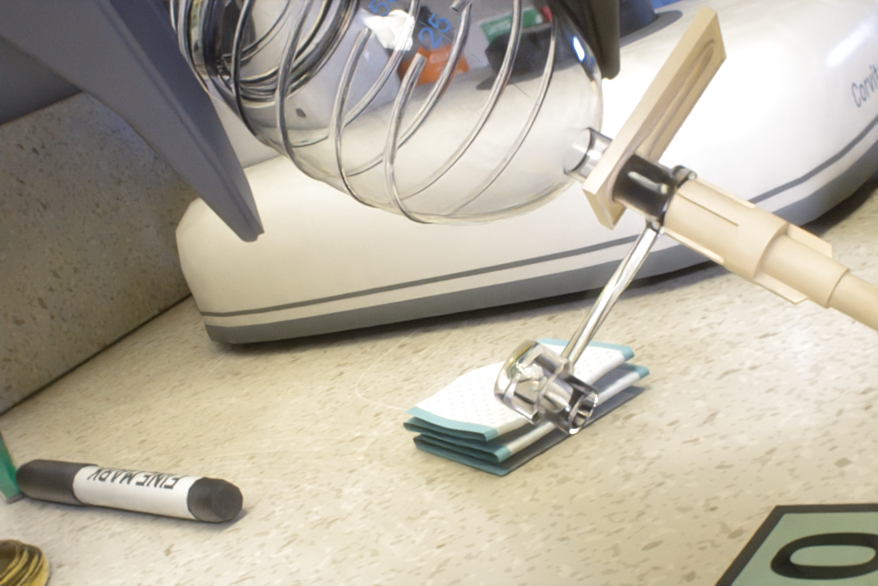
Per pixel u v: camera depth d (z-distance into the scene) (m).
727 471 0.277
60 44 0.144
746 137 0.392
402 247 0.460
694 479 0.280
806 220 0.400
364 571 0.300
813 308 0.349
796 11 0.431
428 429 0.355
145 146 0.724
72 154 0.681
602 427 0.327
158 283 0.715
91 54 0.146
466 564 0.283
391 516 0.324
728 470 0.278
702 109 0.391
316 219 0.481
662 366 0.351
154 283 0.712
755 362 0.329
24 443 0.549
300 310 0.505
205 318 0.562
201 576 0.334
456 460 0.342
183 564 0.347
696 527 0.259
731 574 0.197
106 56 0.147
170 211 0.731
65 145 0.678
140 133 0.156
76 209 0.677
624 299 0.421
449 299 0.456
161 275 0.717
